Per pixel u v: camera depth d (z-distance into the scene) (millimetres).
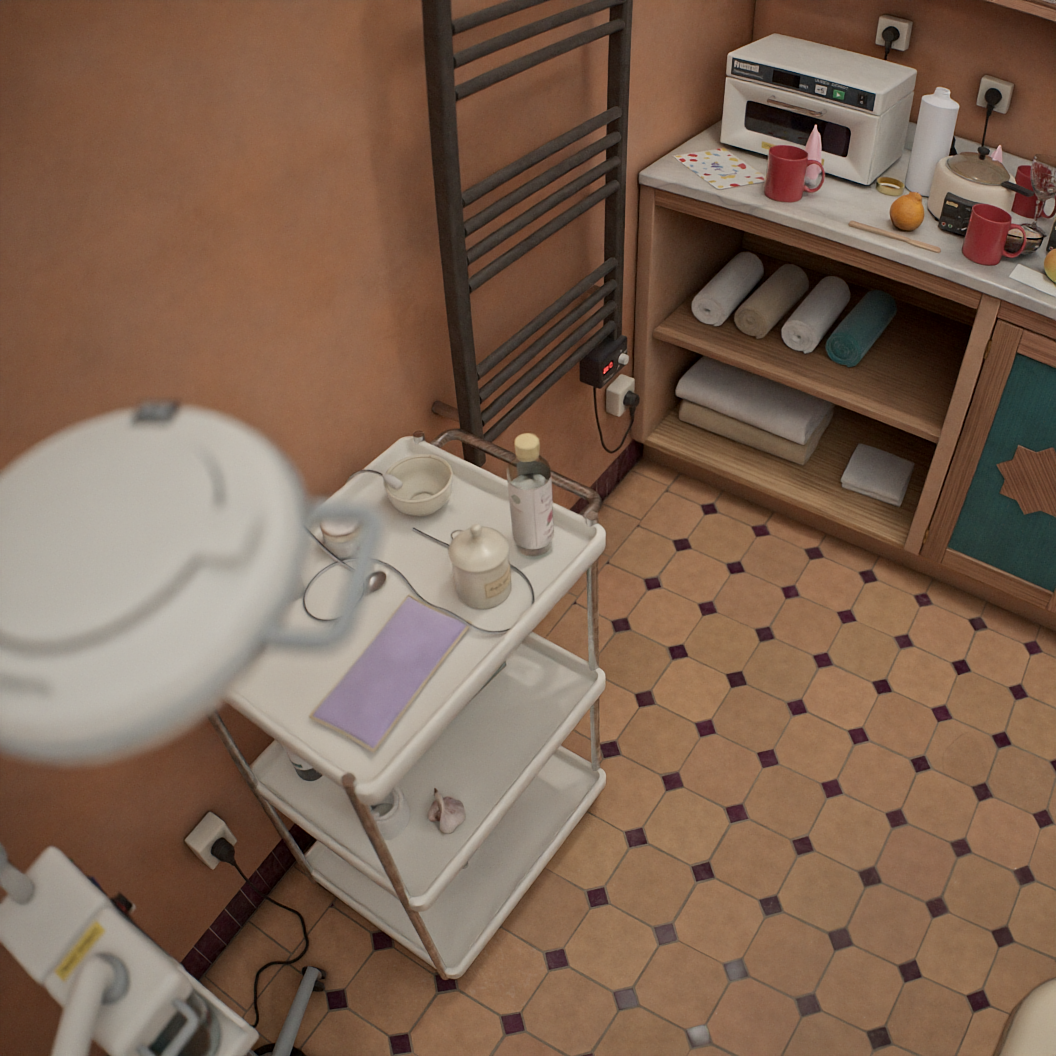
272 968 1576
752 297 2187
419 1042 1514
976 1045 1549
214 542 349
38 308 815
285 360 1221
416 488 1351
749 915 1727
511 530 1320
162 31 789
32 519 346
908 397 2089
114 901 848
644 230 1997
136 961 702
